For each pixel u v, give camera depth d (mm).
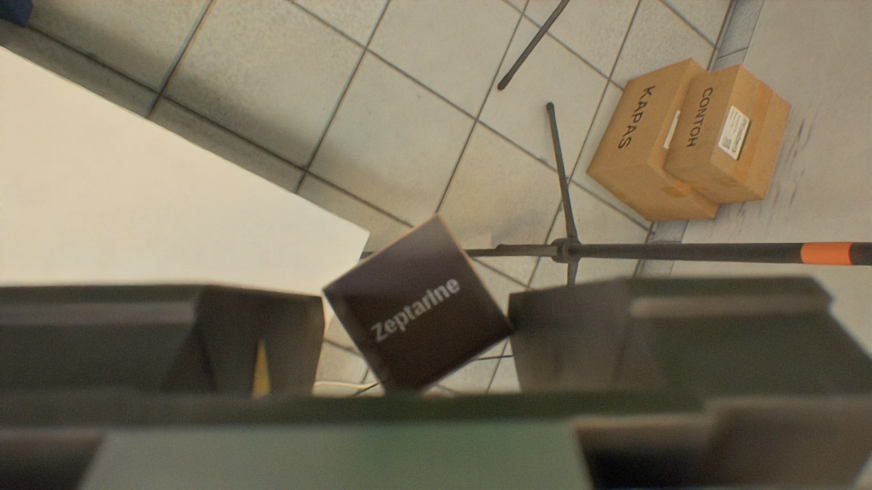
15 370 60
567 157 1459
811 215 1210
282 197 437
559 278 1448
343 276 152
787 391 59
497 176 1373
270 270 434
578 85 1475
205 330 70
